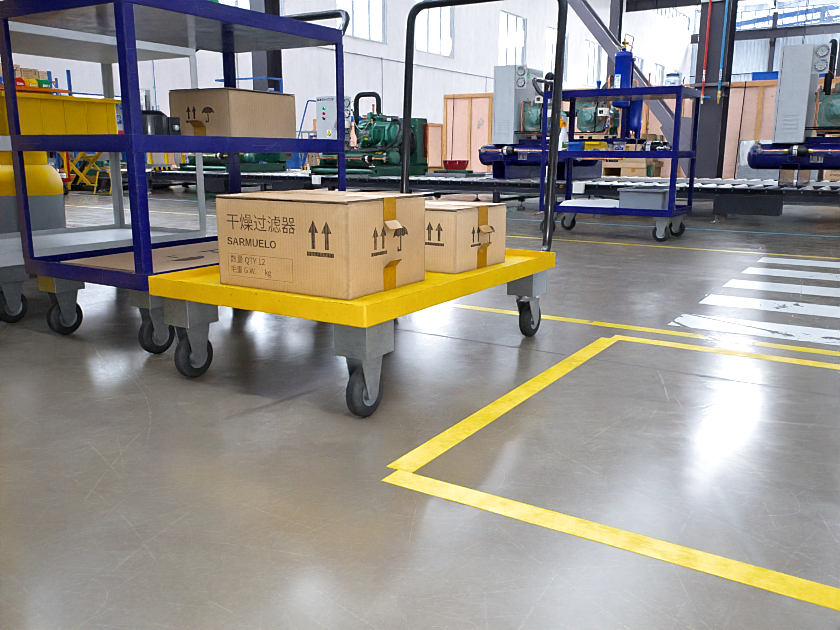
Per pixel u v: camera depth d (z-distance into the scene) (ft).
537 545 3.333
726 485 3.944
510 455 4.313
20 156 6.726
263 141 6.958
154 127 6.510
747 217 19.984
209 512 3.624
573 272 10.838
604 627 2.765
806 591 3.000
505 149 22.308
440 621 2.794
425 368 6.028
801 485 3.952
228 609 2.863
